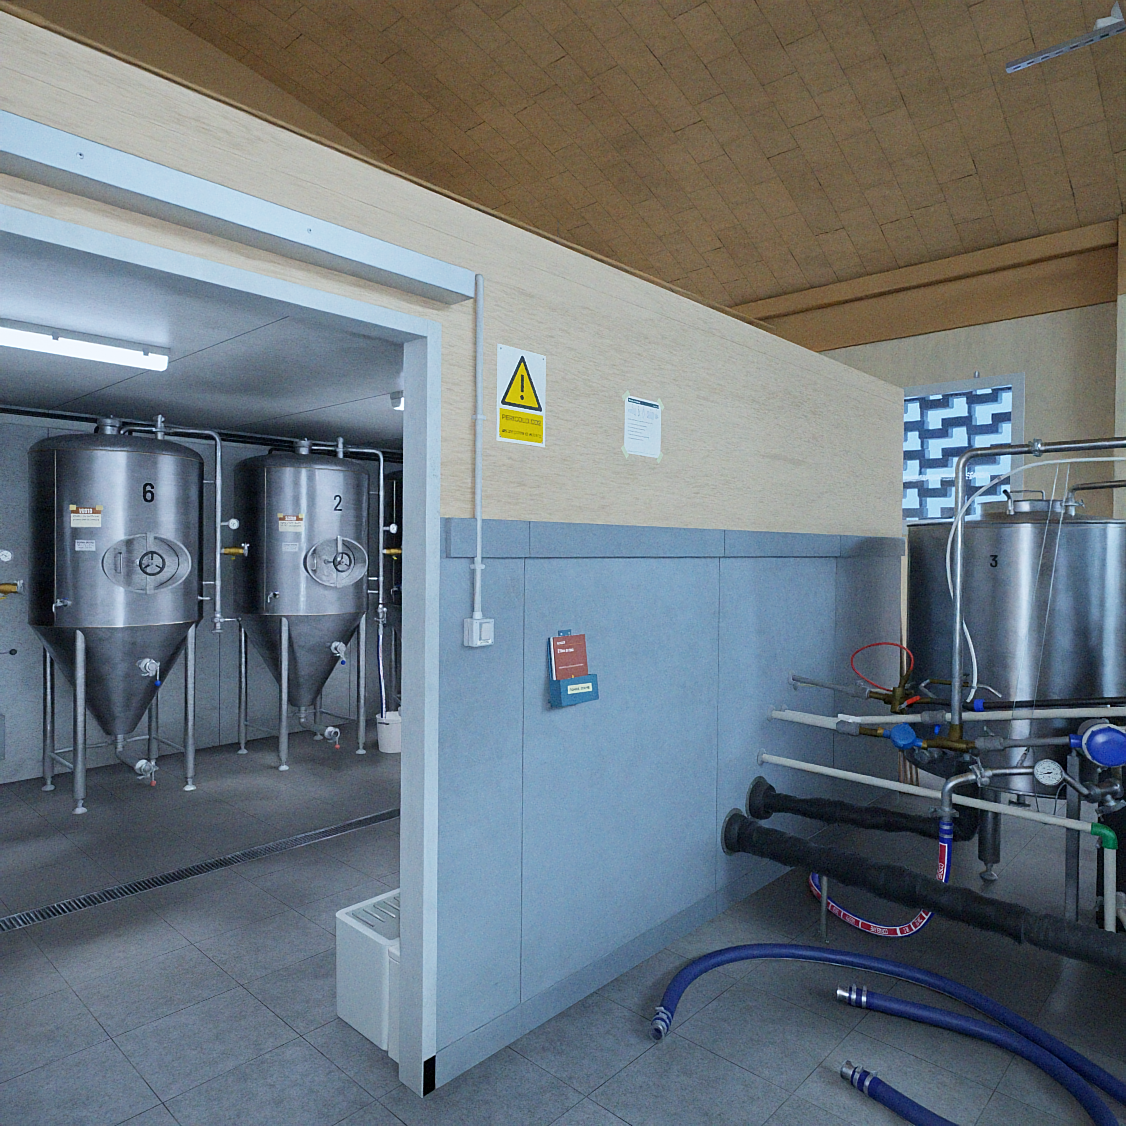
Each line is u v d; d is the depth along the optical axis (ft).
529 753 7.928
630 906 9.181
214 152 5.548
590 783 8.623
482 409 7.301
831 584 12.996
